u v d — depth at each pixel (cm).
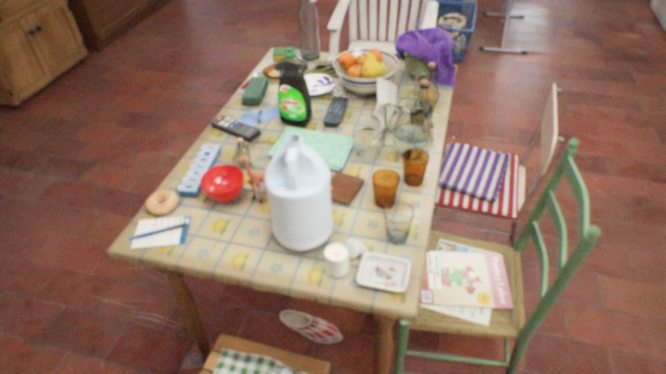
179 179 142.3
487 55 356.1
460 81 328.6
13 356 182.4
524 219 229.0
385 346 132.5
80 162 272.1
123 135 291.0
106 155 276.4
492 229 224.7
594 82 322.7
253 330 188.0
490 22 400.4
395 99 151.7
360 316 191.4
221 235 124.9
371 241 121.9
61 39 339.7
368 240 122.1
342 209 130.9
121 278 209.1
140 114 308.3
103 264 215.3
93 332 189.3
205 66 355.3
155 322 192.0
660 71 331.3
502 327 136.7
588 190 243.0
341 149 148.7
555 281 116.4
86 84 339.8
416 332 185.4
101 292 203.7
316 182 108.7
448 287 146.7
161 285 205.6
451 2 368.0
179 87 333.1
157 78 343.6
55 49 336.0
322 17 418.0
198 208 132.7
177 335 187.3
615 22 393.6
